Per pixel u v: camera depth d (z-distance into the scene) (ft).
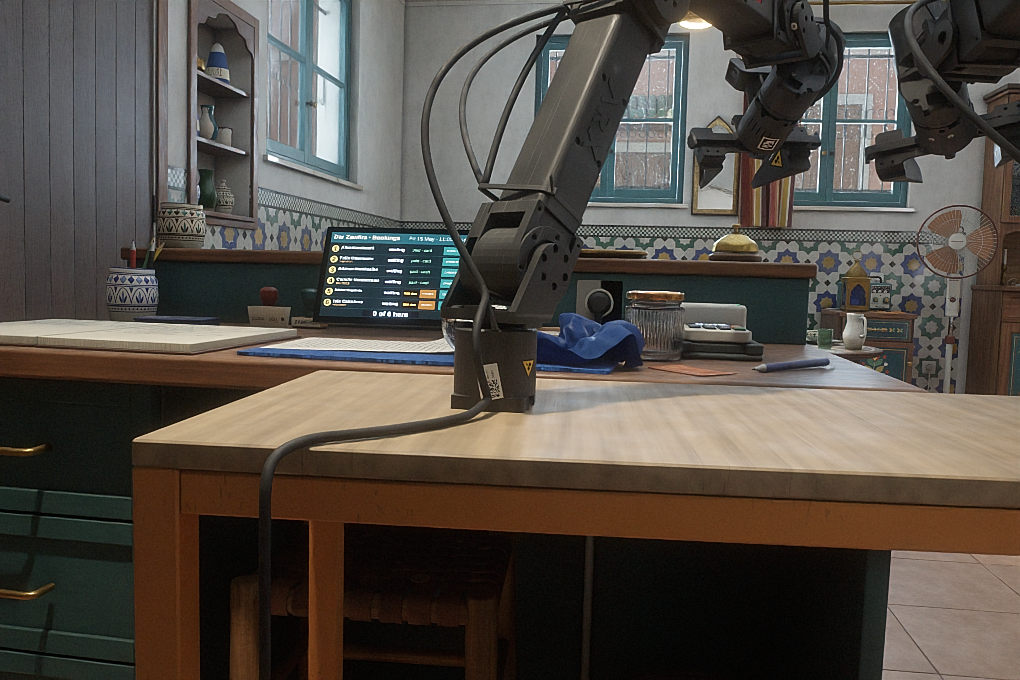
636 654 4.712
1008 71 2.438
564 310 4.643
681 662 4.676
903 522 1.404
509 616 4.211
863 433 1.764
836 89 17.066
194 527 1.576
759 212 16.684
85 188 7.866
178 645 1.528
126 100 8.440
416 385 2.322
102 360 3.089
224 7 10.228
